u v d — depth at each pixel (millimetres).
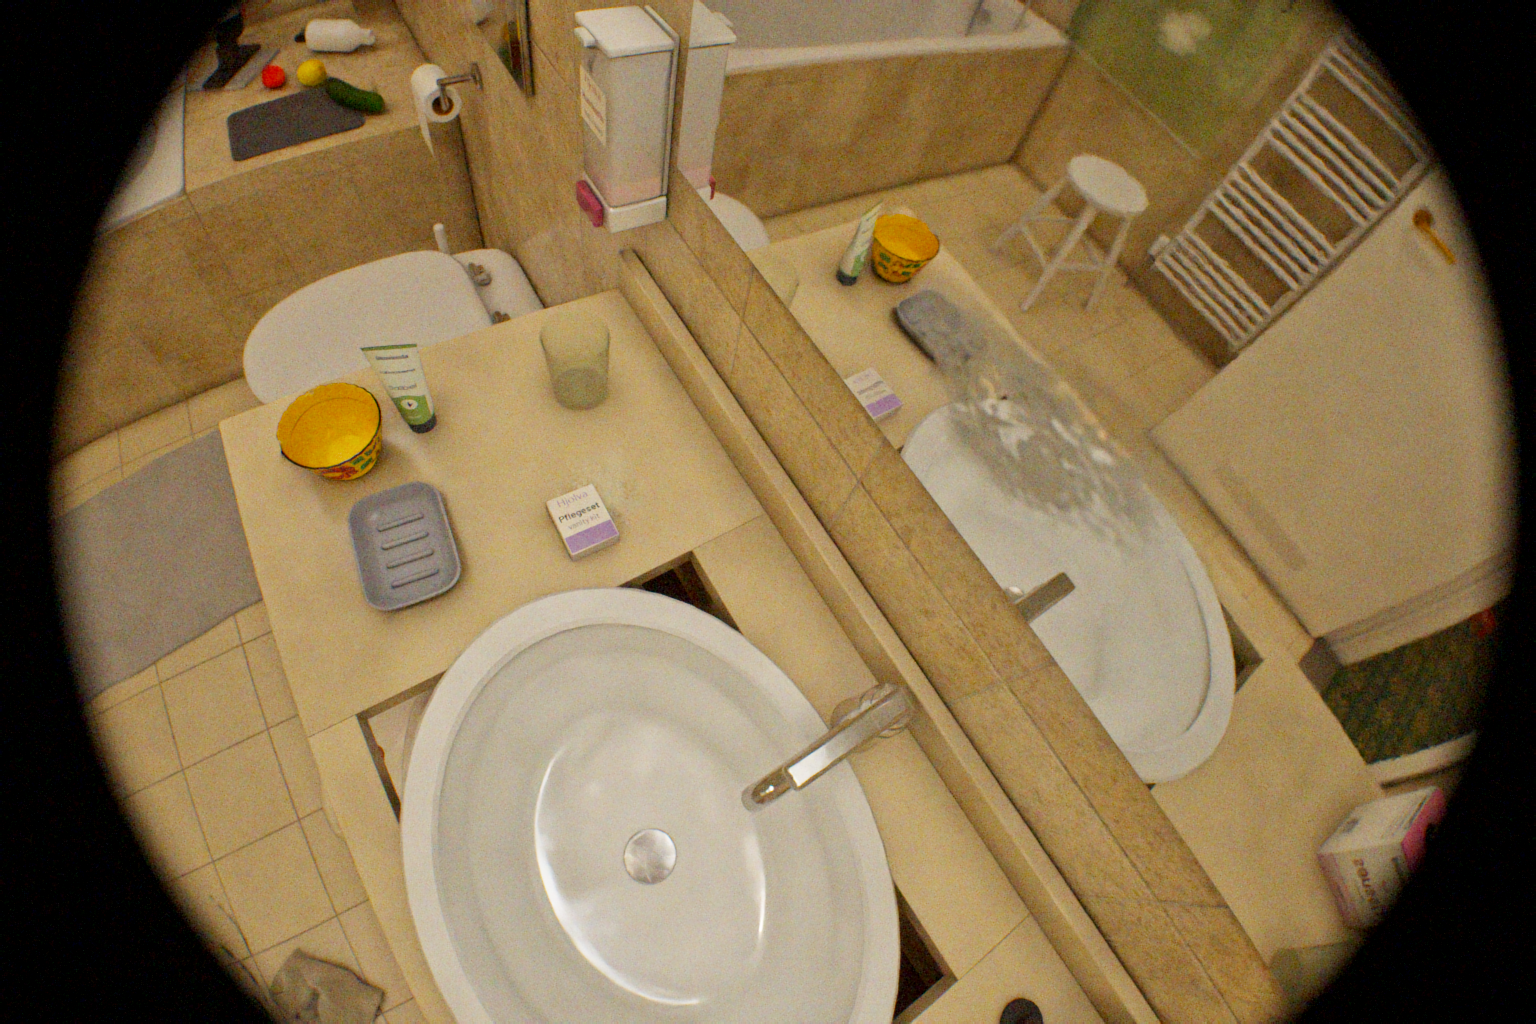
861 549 598
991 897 559
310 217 1315
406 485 607
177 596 1243
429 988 439
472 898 515
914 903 545
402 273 1220
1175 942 429
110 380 1269
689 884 628
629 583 641
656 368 764
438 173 1419
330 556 580
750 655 616
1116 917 482
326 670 533
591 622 603
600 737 672
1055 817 503
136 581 1231
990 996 517
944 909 547
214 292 1302
